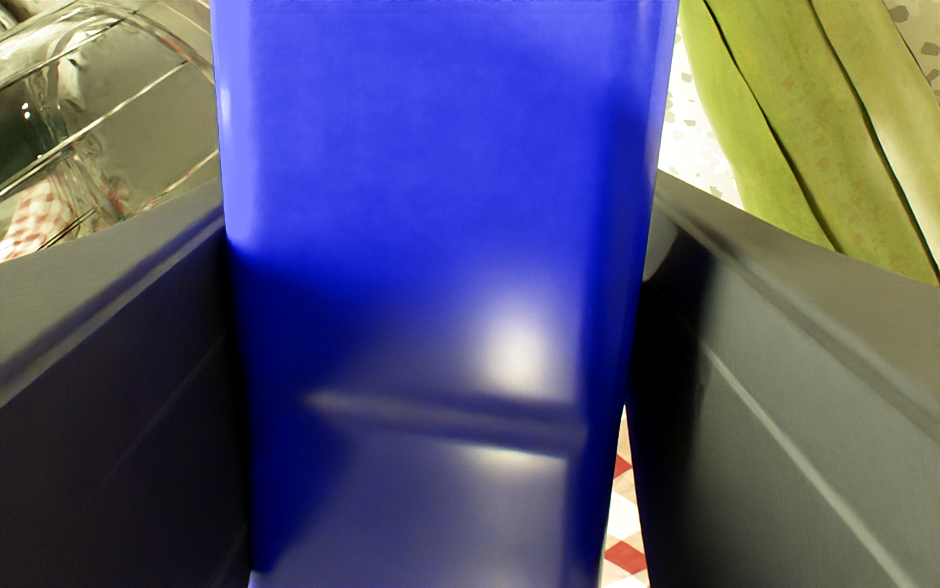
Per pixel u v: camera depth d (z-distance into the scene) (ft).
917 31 0.508
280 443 0.209
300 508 0.214
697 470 0.189
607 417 0.193
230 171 0.180
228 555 0.206
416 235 0.177
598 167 0.166
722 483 0.175
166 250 0.175
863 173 0.445
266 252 0.184
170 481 0.169
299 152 0.173
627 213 0.171
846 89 0.438
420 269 0.180
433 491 0.207
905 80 0.446
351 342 0.190
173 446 0.171
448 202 0.173
